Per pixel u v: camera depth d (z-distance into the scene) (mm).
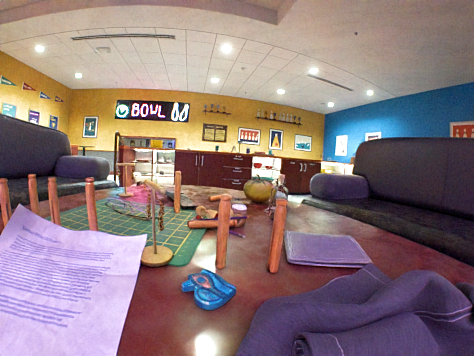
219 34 2992
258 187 511
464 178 566
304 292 158
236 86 5797
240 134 7120
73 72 4070
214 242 267
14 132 741
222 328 114
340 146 6925
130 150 2746
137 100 6116
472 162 528
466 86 2170
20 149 793
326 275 185
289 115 7512
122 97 5980
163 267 188
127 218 312
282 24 2525
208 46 3439
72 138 5661
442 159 699
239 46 3386
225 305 140
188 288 154
